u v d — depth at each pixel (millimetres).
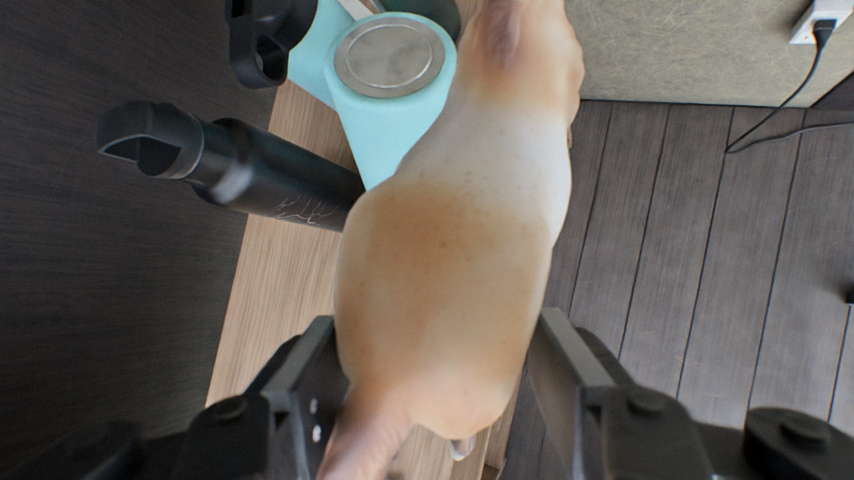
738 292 912
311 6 270
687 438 54
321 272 496
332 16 287
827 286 853
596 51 858
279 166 320
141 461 60
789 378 861
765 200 911
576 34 814
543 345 91
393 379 80
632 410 60
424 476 417
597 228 1043
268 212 342
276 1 255
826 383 837
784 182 901
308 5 268
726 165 947
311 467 77
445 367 78
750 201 922
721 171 953
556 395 82
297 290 508
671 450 52
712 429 62
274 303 520
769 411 59
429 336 78
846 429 818
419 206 83
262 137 310
